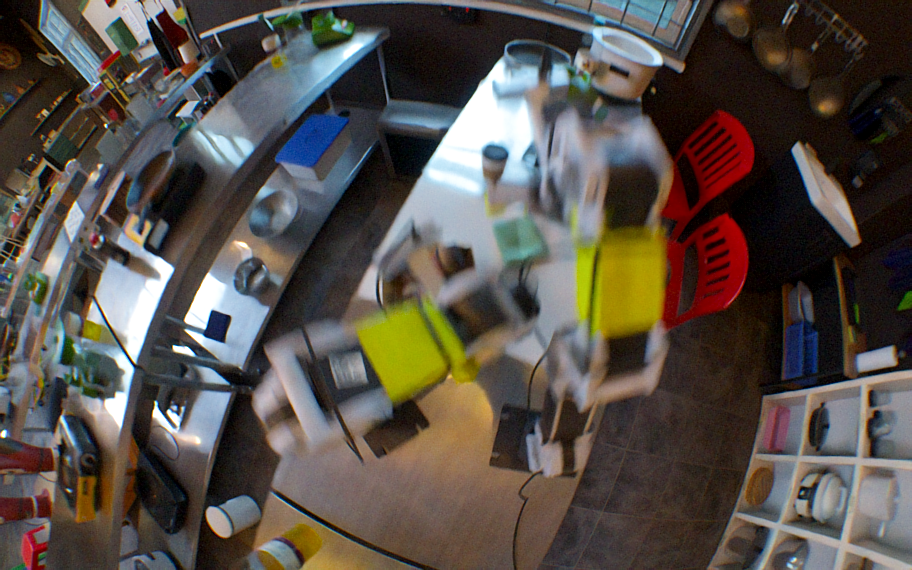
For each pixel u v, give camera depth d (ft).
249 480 3.637
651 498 3.565
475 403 1.813
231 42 4.653
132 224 1.996
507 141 2.589
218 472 3.615
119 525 1.123
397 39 4.295
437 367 0.779
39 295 1.869
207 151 2.715
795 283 4.263
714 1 1.628
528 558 1.422
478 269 2.122
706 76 2.731
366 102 6.109
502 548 1.458
